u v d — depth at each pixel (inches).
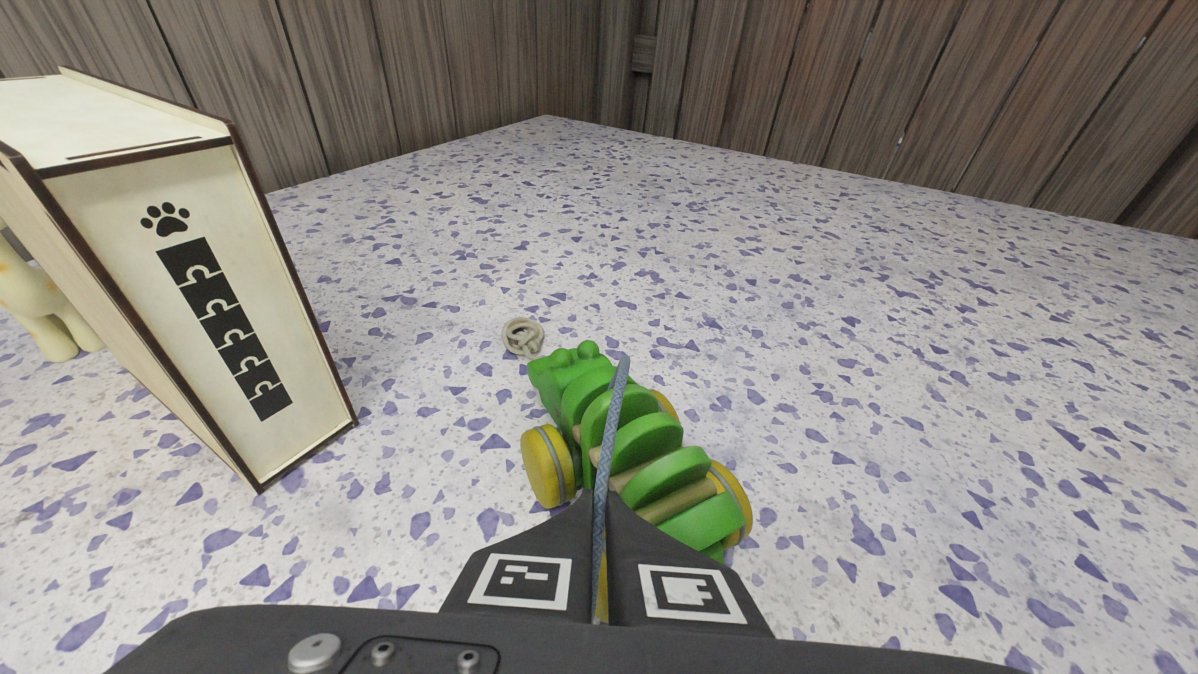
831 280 20.44
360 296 17.45
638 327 16.78
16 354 13.94
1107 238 26.21
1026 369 15.97
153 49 20.27
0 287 11.91
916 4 37.25
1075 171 37.48
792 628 8.94
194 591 8.91
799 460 12.26
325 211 23.55
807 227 25.19
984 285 20.82
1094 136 35.92
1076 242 25.49
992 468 12.38
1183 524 11.29
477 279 18.91
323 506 10.48
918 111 40.66
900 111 41.31
